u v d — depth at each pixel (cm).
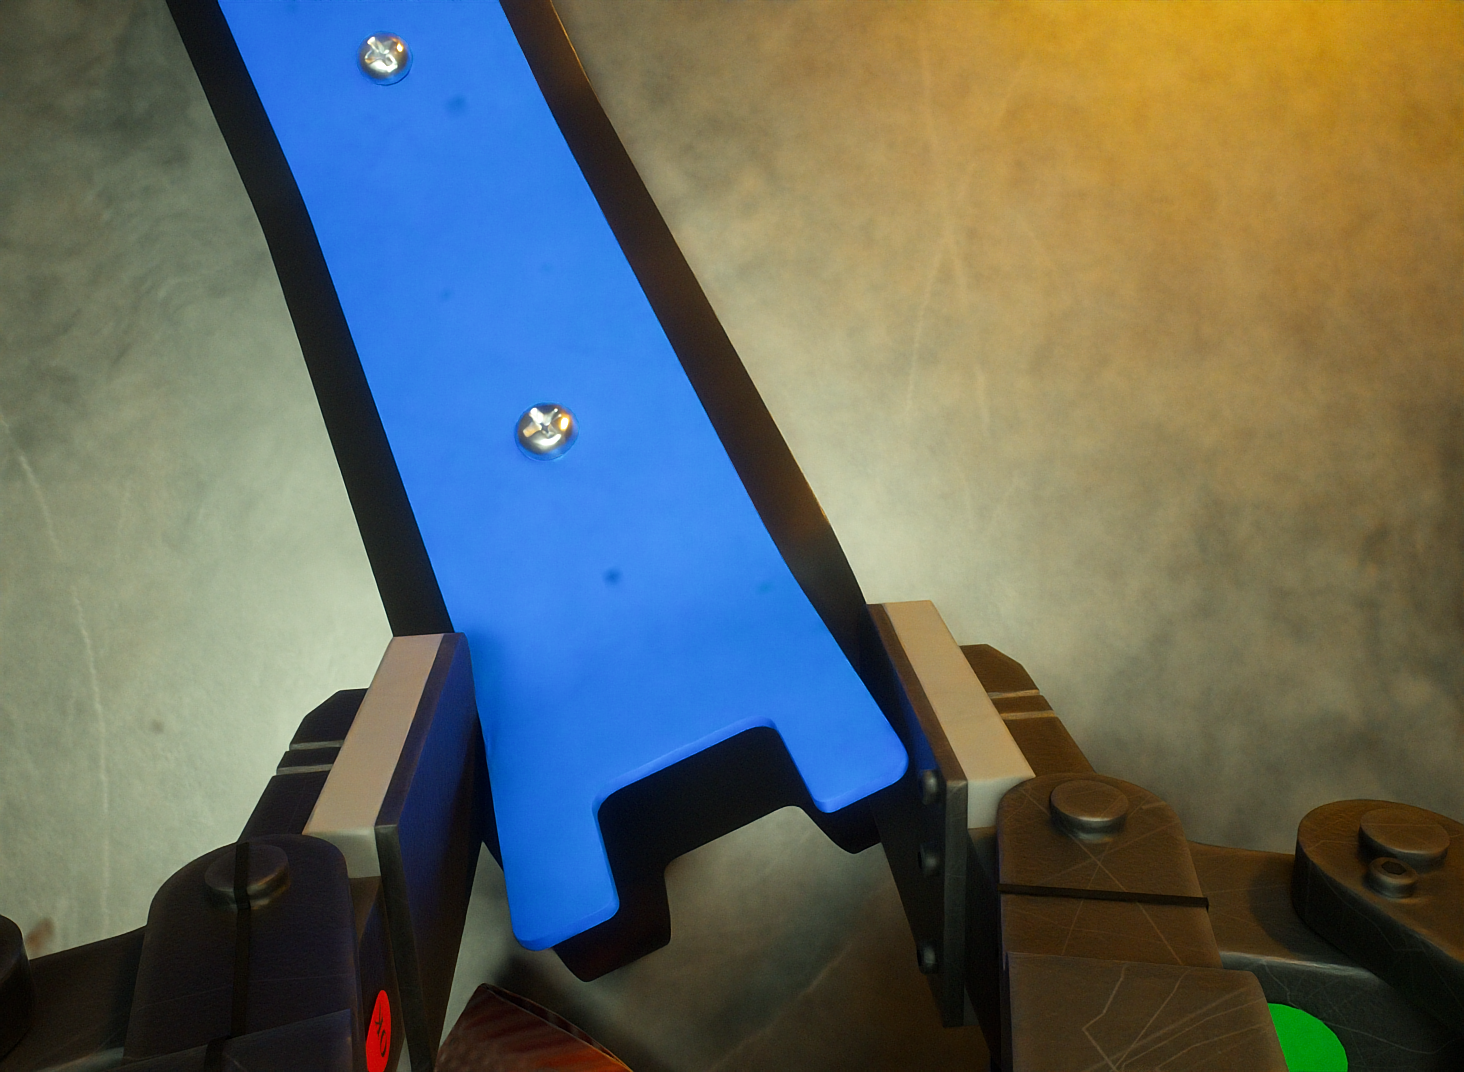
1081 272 18.6
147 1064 5.8
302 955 7.3
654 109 18.8
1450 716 17.8
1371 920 7.3
